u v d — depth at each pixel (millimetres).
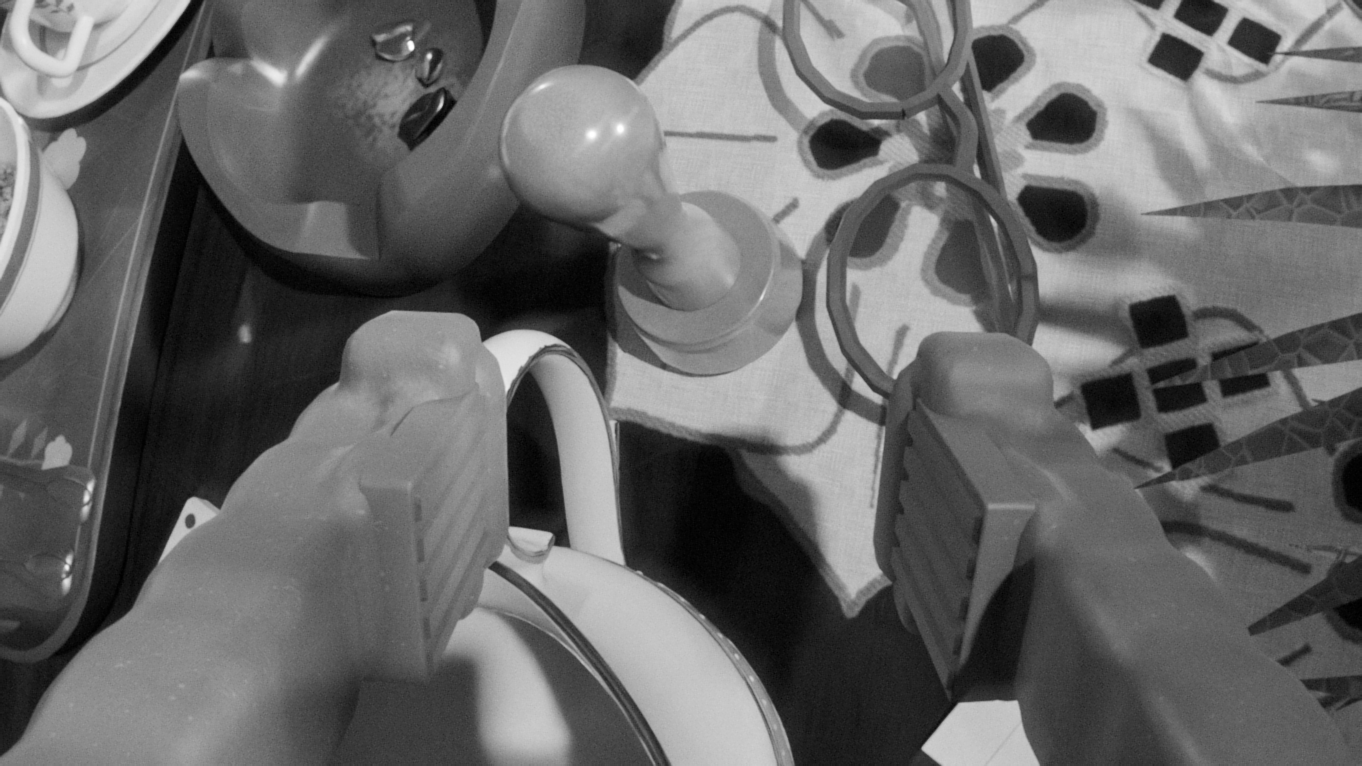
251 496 112
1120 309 231
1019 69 251
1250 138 229
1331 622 202
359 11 310
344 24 311
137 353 295
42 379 325
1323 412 154
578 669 227
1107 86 243
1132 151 238
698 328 239
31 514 313
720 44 277
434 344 133
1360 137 221
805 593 239
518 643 220
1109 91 242
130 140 337
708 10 280
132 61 326
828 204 257
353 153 300
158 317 305
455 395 134
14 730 303
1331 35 228
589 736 230
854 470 241
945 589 123
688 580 248
